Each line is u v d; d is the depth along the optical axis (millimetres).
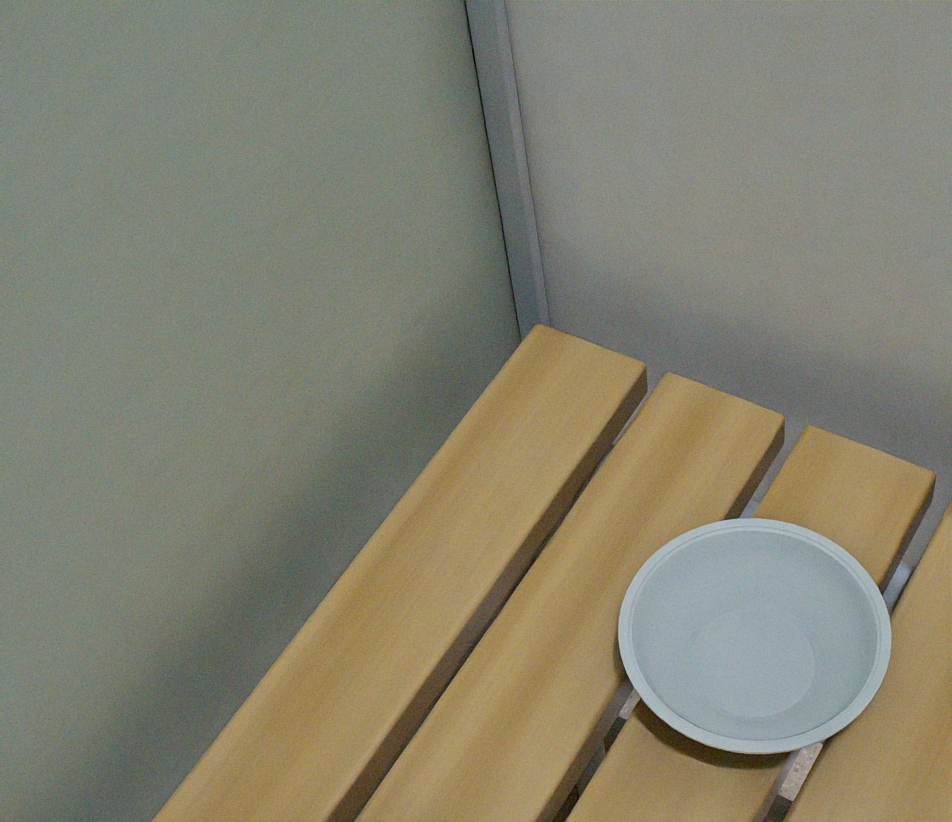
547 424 650
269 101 511
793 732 525
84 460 494
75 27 422
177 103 471
